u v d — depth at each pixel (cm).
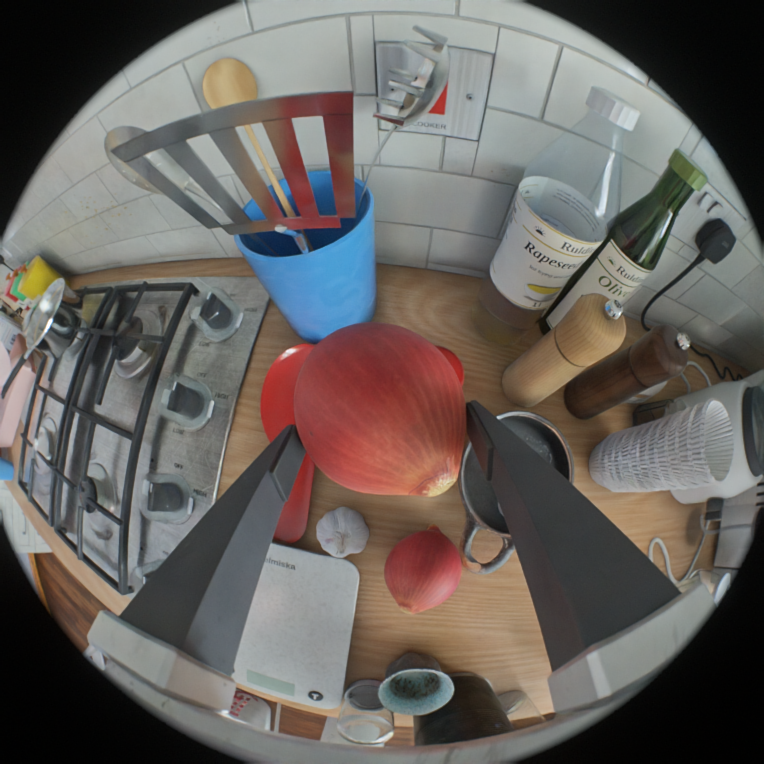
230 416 31.6
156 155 13.2
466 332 34.6
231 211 10.6
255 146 18.8
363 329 10.9
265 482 9.0
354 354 9.8
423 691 18.7
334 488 29.4
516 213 19.1
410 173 23.8
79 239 32.2
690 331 31.1
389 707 16.2
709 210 12.6
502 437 8.9
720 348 30.5
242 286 37.4
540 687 19.1
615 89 9.0
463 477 25.1
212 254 39.3
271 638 22.0
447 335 34.5
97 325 34.1
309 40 11.0
